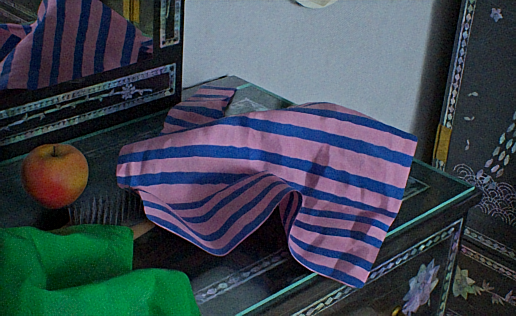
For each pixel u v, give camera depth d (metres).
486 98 1.615
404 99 1.714
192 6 1.234
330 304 0.931
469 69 1.623
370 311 1.000
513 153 1.608
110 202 0.935
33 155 0.923
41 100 1.049
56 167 0.913
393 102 1.691
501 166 1.634
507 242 1.673
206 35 1.275
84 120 1.106
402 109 1.723
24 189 0.932
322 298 0.914
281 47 1.400
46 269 0.787
